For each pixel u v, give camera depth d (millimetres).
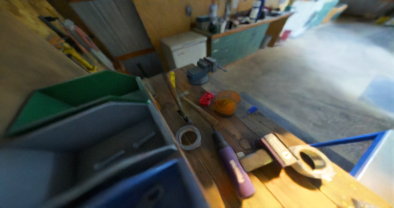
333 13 3691
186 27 1724
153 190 193
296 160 320
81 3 1110
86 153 251
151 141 261
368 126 1292
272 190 330
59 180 194
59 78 353
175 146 252
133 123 288
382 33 3137
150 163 197
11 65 247
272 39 2757
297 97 1662
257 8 1581
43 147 193
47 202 166
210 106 568
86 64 730
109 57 1444
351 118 1375
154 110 257
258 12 1677
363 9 4147
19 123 192
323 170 329
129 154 244
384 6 3809
